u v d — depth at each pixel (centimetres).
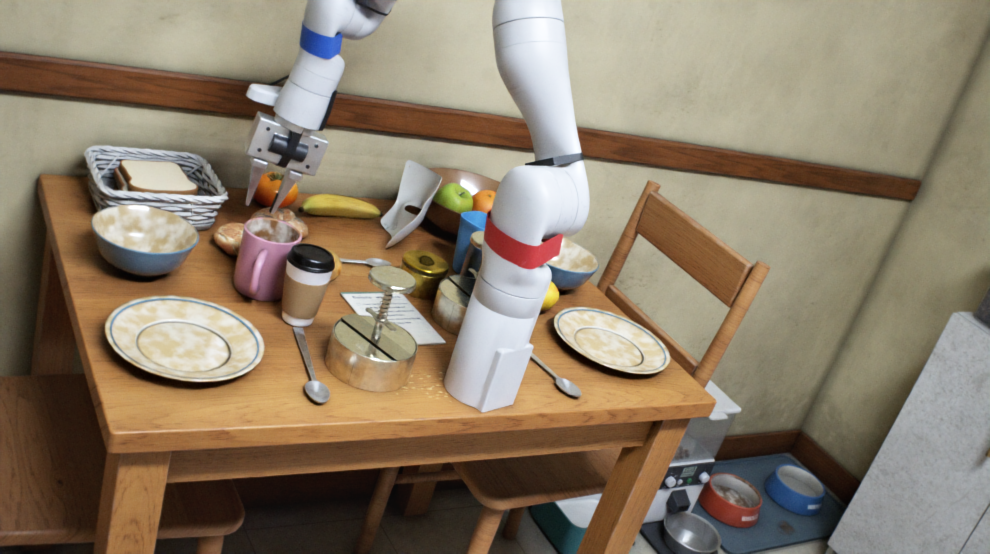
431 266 157.0
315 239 164.9
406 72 179.3
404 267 156.5
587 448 153.0
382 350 129.7
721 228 241.3
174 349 122.9
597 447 154.1
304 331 137.5
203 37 158.2
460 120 188.1
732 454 292.0
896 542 234.7
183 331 127.2
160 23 153.6
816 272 269.4
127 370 116.7
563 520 228.4
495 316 128.0
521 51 123.0
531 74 123.6
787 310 271.5
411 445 134.3
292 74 143.0
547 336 159.0
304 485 215.9
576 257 181.2
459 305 148.2
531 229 122.0
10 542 125.2
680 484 246.9
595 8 191.9
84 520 131.3
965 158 261.4
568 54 194.3
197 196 150.6
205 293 138.3
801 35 222.1
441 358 142.5
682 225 186.9
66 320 161.7
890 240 279.5
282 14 162.7
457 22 179.1
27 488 132.9
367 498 227.2
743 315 174.7
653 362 159.2
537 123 127.3
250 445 115.8
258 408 118.3
